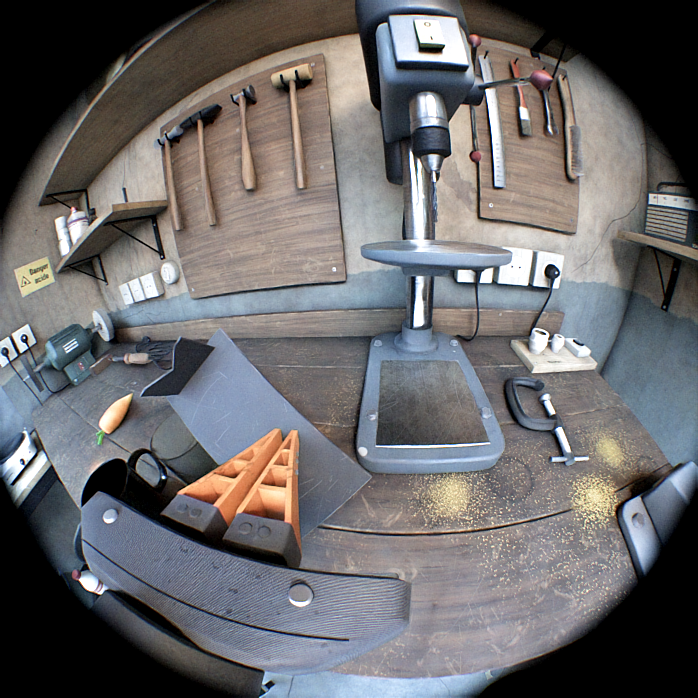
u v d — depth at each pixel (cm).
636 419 18.5
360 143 34.7
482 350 44.6
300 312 54.5
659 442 21.0
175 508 5.2
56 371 42.3
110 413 28.3
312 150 35.1
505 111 23.5
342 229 45.0
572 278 39.5
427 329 39.3
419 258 16.3
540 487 17.6
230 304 58.7
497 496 18.6
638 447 14.8
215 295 57.8
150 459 24.7
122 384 43.7
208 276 53.0
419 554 15.1
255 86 26.4
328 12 12.2
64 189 27.9
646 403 28.5
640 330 32.4
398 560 14.9
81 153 20.7
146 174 38.8
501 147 27.5
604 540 8.6
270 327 57.7
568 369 33.5
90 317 59.9
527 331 47.1
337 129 33.4
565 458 18.4
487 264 15.4
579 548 9.7
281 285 51.9
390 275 48.9
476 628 7.4
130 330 69.6
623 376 39.2
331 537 17.6
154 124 30.1
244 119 29.2
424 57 8.3
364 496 21.7
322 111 30.1
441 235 42.4
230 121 31.2
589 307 41.6
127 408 32.7
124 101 15.9
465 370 34.5
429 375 34.2
